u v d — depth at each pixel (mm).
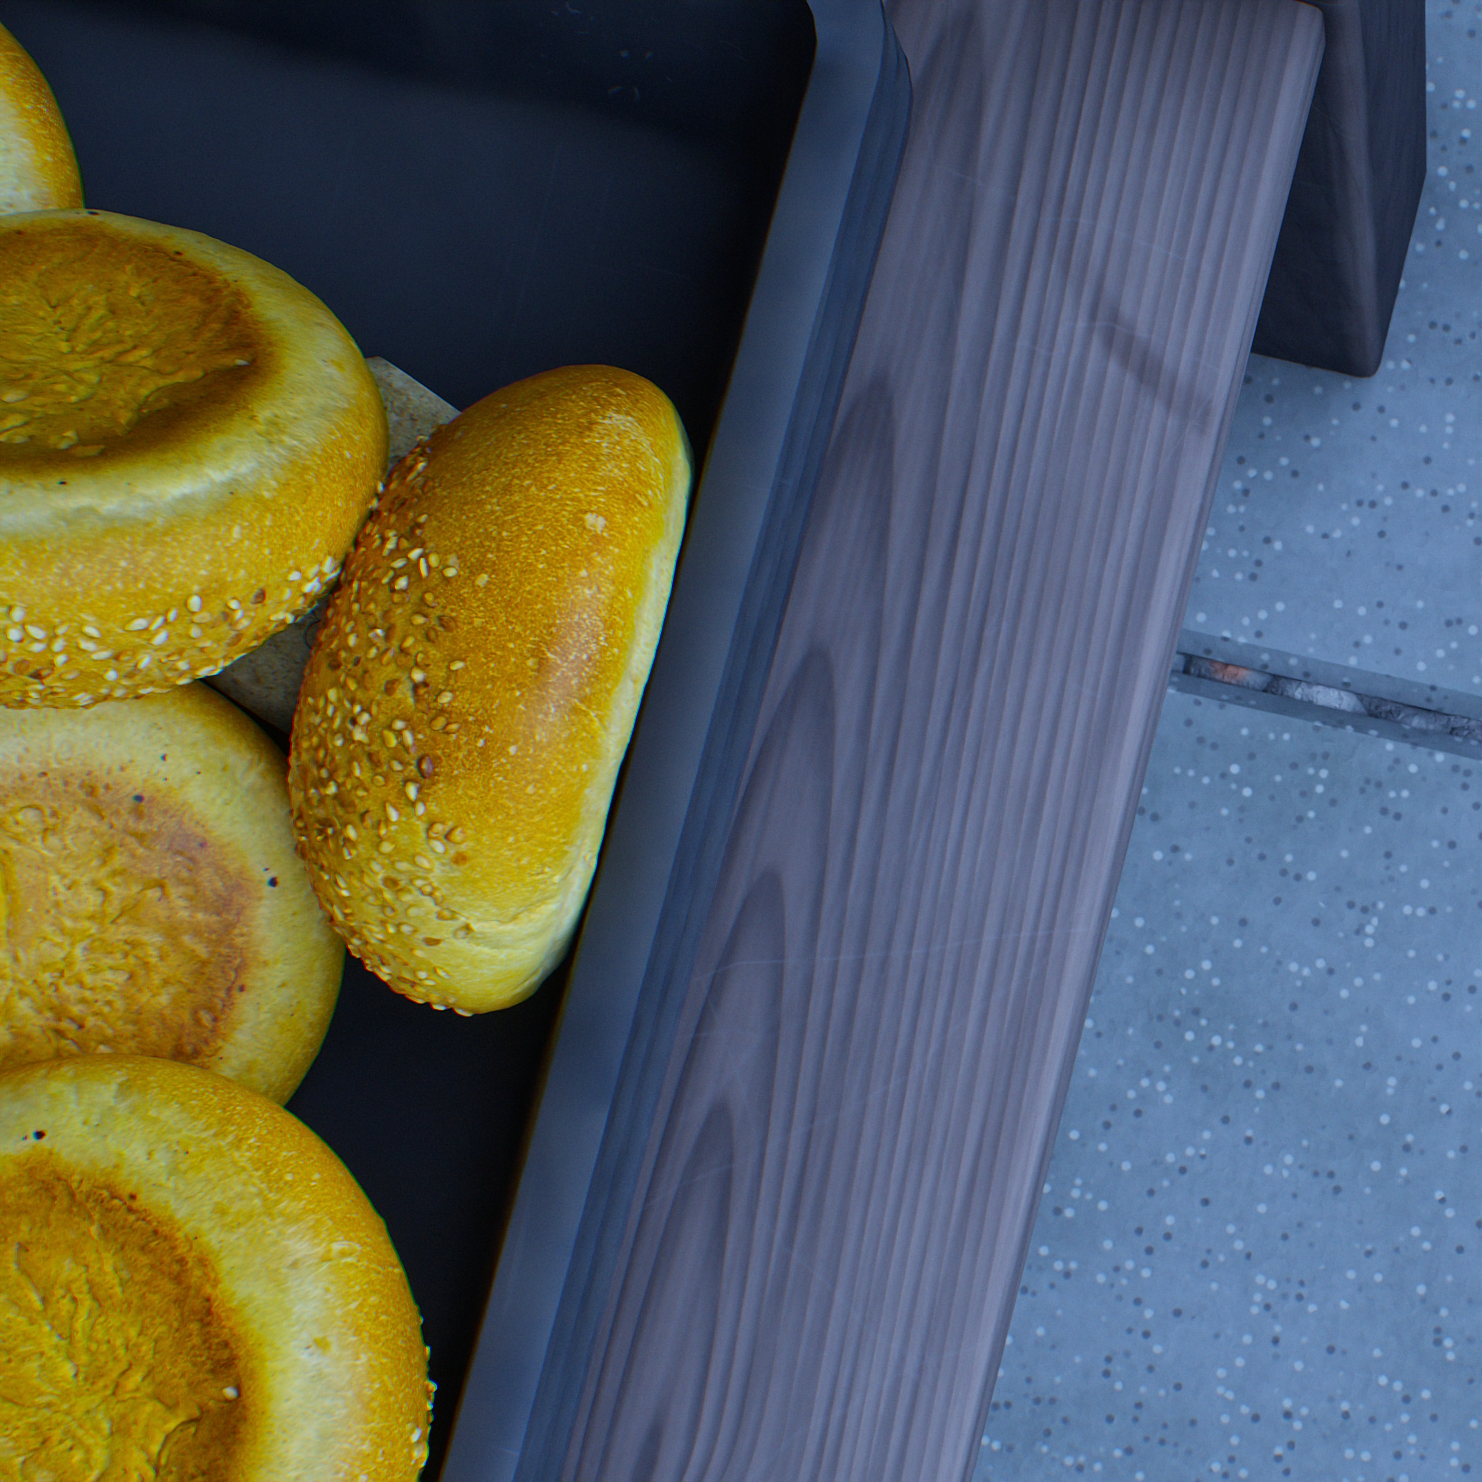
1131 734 563
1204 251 571
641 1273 553
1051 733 563
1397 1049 798
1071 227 571
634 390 487
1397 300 817
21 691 464
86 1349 468
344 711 472
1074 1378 790
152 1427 465
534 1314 474
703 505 486
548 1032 512
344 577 482
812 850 560
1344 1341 791
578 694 465
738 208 541
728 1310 553
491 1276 479
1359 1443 789
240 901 500
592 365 495
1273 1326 791
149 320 488
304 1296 464
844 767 562
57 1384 468
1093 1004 799
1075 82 574
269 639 514
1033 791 562
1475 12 824
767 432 487
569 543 466
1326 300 752
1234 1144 796
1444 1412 789
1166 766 805
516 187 545
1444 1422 789
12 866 490
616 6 514
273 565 468
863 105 492
